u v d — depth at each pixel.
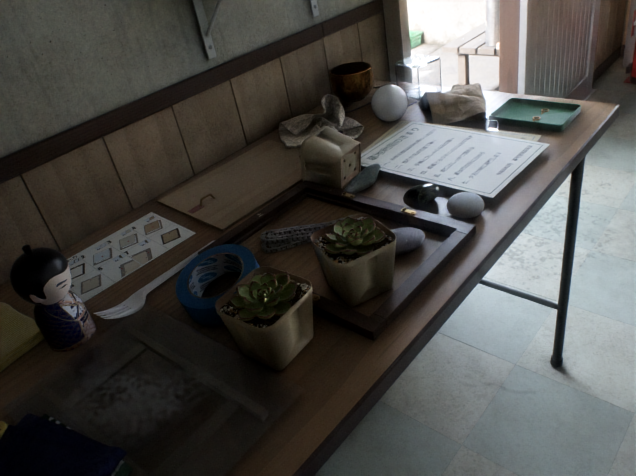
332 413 0.545
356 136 1.111
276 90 1.223
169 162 1.056
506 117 1.080
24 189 0.861
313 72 1.299
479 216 0.803
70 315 0.678
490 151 0.948
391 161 0.978
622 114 2.648
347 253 0.639
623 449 1.202
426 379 1.465
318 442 0.519
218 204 0.962
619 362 1.405
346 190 0.916
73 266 0.872
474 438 1.290
